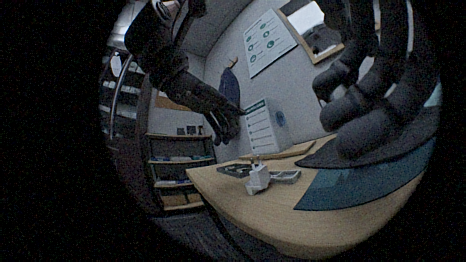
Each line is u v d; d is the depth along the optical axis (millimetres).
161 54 71
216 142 133
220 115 166
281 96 668
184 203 476
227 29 1545
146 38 53
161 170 633
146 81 637
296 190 95
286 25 724
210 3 1034
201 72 1841
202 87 121
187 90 106
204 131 1468
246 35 1043
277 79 706
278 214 55
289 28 702
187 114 1343
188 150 1118
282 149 353
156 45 58
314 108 528
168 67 78
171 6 98
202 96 120
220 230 143
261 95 776
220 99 138
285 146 374
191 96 119
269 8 908
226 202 82
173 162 654
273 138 359
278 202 77
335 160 125
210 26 1425
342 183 68
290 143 408
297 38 648
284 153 308
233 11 1322
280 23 752
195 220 342
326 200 54
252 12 1119
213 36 1644
